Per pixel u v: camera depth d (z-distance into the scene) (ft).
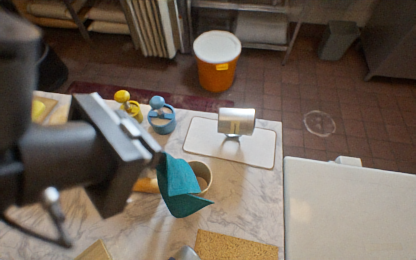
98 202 0.627
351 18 6.616
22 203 0.463
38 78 5.725
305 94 6.039
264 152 1.946
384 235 1.685
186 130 2.094
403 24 4.915
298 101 5.918
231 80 6.018
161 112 1.926
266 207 1.705
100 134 0.574
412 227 1.710
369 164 4.924
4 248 1.598
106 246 1.589
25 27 0.371
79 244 1.600
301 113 5.712
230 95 6.082
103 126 0.585
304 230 1.716
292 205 1.817
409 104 5.779
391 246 1.645
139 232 1.633
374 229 1.708
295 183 1.914
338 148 5.151
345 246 1.652
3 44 0.297
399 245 1.647
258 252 1.534
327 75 6.396
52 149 0.473
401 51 5.113
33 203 0.477
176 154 1.963
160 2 4.749
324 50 6.436
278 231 1.614
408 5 4.841
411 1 4.769
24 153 0.433
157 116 1.982
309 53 6.916
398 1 5.173
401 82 6.192
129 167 0.531
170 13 5.303
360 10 6.384
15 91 0.343
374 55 5.810
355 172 1.953
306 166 1.994
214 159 1.929
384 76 6.327
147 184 1.693
